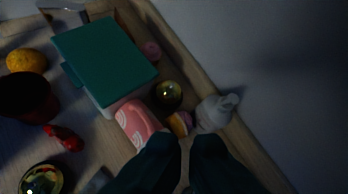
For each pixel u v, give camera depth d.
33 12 0.460
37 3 0.350
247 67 0.330
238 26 0.307
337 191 0.296
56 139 0.359
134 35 0.513
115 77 0.320
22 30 0.436
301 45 0.243
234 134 0.424
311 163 0.312
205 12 0.352
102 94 0.301
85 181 0.343
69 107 0.390
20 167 0.327
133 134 0.341
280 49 0.267
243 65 0.335
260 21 0.273
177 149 0.094
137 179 0.074
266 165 0.382
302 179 0.344
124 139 0.391
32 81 0.345
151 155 0.090
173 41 0.456
